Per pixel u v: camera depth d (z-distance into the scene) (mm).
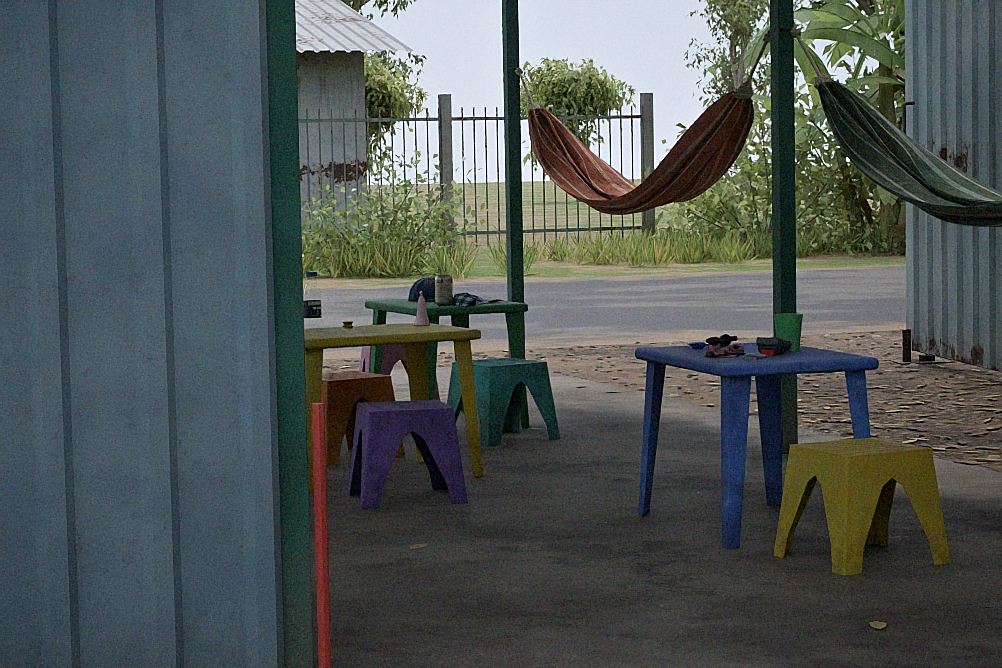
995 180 9312
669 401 8899
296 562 3991
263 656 3943
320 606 3336
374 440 6243
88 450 3829
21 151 3754
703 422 8151
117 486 3851
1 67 3733
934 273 10115
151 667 3884
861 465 5116
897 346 11279
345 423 7214
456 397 7762
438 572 5223
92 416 3828
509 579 5116
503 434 7908
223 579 3930
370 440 6241
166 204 3840
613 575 5140
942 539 5203
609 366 10485
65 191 3785
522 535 5725
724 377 5479
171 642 3882
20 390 3781
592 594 4916
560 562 5323
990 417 8108
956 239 9745
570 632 4520
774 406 6080
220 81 3867
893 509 6028
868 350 11141
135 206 3820
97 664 3860
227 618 3937
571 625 4588
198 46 3849
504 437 7819
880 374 9875
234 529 3931
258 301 3896
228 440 3916
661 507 6146
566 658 4281
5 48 3734
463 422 8308
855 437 5559
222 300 3895
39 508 3797
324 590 3333
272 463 3927
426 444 6555
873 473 5129
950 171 6507
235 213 3889
